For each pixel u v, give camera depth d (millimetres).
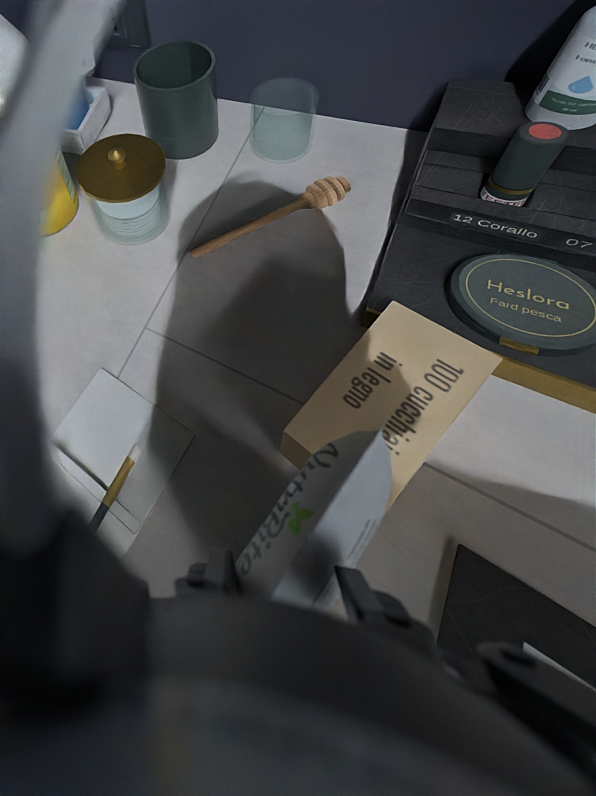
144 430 352
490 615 257
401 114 434
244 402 346
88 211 498
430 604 266
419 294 338
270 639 61
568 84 306
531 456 288
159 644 66
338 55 426
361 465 171
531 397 303
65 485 346
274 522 177
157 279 426
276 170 456
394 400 280
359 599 140
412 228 366
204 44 456
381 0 377
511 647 116
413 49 390
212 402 352
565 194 322
